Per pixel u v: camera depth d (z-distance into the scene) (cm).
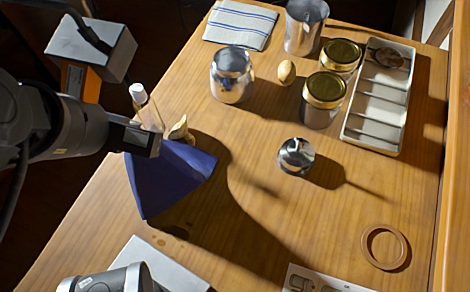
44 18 96.4
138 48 199.2
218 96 64.1
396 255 48.8
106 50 26.8
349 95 65.5
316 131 61.1
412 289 46.1
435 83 66.9
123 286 32.2
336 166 57.1
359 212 52.6
